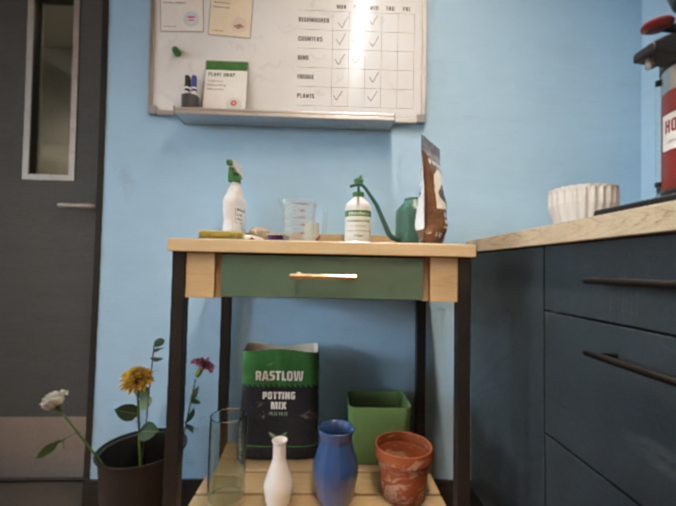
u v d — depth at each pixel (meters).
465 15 1.317
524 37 1.321
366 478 1.011
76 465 1.382
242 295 0.835
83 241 1.410
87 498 1.219
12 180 1.410
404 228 1.032
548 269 0.812
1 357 1.388
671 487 0.521
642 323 0.570
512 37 1.319
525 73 1.317
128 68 1.279
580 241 0.711
